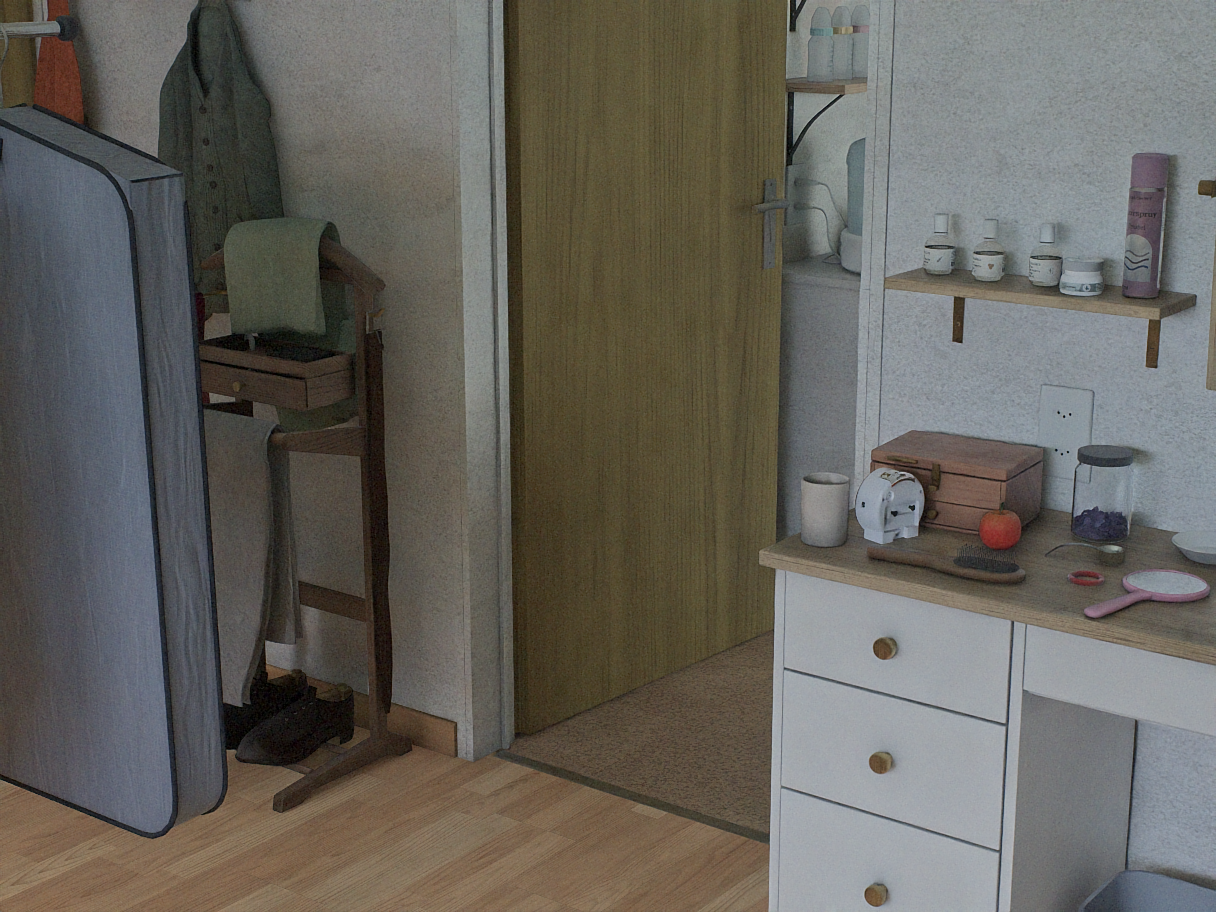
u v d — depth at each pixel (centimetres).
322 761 393.7
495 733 397.5
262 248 374.7
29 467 250.3
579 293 392.8
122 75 414.4
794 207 470.1
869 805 281.1
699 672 441.3
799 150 470.0
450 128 361.0
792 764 288.0
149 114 411.8
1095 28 282.9
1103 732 289.6
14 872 347.4
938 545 283.0
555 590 403.1
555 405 393.2
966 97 297.4
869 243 312.3
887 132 306.2
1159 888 292.5
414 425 383.9
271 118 389.9
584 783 382.7
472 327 371.5
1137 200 274.9
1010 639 261.5
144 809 251.8
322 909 333.7
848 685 279.4
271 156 386.0
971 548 271.1
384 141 372.6
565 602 406.2
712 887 341.1
